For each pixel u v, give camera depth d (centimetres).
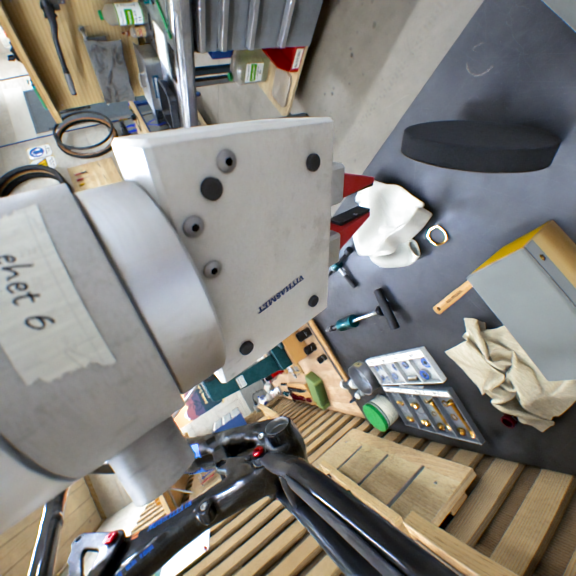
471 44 28.2
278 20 112.5
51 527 41.1
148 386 5.4
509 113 28.3
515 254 25.5
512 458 48.0
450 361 51.9
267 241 9.0
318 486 25.8
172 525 32.8
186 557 80.6
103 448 5.3
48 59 115.7
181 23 91.2
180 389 6.8
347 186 12.6
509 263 26.3
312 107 174.6
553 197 28.2
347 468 73.7
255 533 77.4
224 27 101.0
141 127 283.9
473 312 43.2
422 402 64.4
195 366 6.6
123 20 112.7
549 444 40.3
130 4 110.9
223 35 103.6
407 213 44.0
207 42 105.6
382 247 45.2
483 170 22.1
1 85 326.1
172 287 5.7
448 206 39.3
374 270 59.9
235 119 273.5
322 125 8.6
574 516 35.0
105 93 138.6
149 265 5.5
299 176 8.8
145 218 5.8
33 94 333.8
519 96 26.9
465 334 45.0
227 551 73.8
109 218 5.6
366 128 147.1
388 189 44.4
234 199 7.4
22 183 284.6
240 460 40.6
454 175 36.6
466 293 42.9
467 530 41.7
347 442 87.9
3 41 336.5
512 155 20.8
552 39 22.6
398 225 45.6
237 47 114.1
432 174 39.3
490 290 29.2
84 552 31.7
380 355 72.6
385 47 117.9
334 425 116.9
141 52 126.3
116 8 108.5
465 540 40.3
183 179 6.2
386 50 118.2
